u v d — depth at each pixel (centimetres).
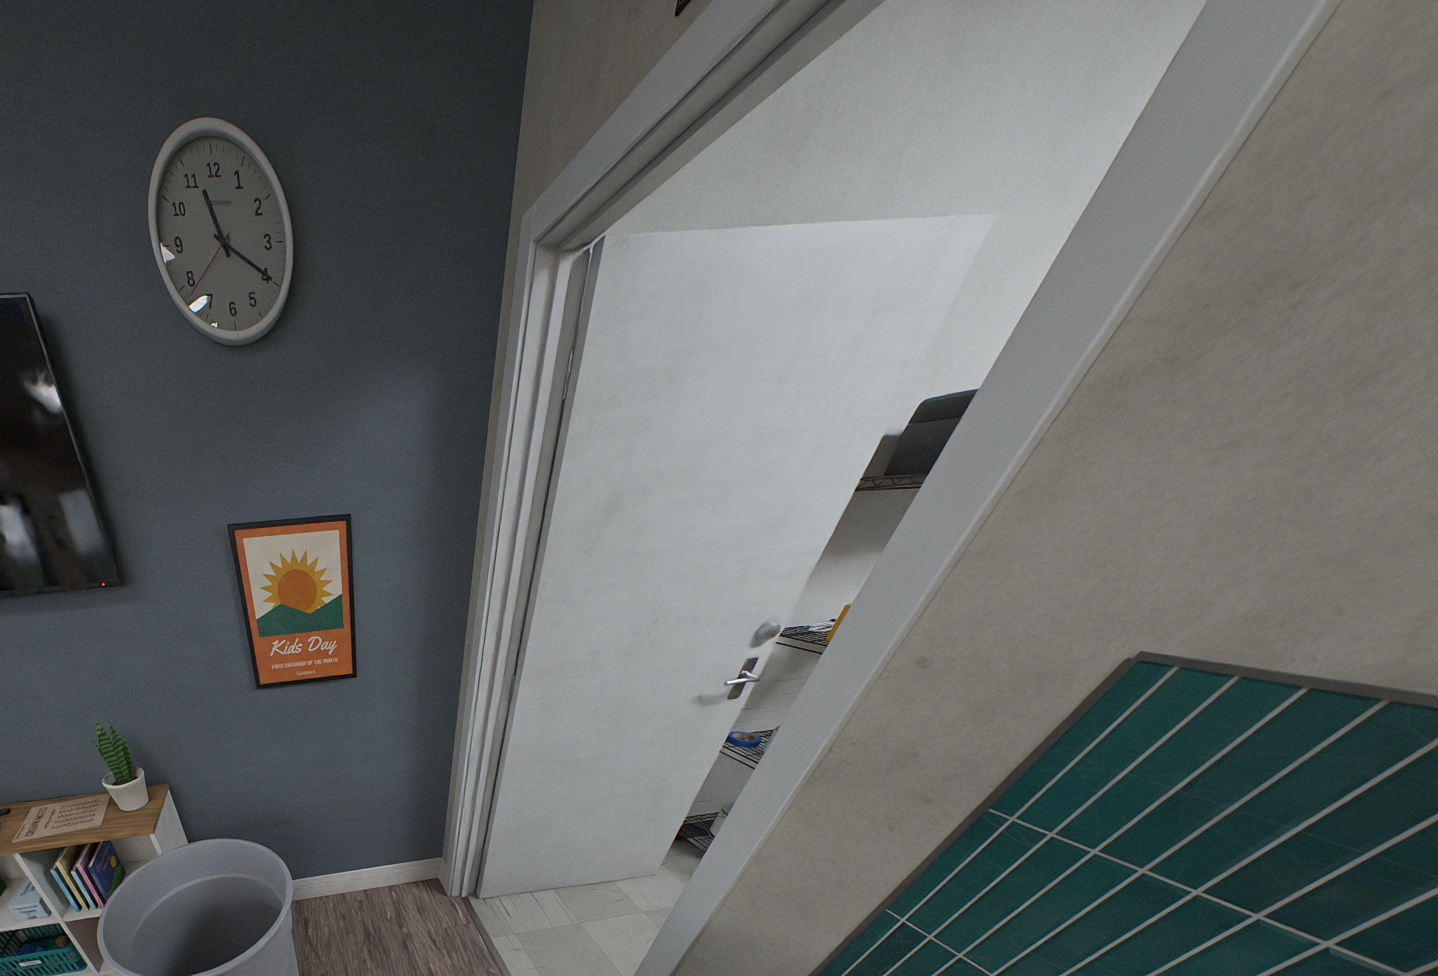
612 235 87.8
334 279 98.6
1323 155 25.9
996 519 39.2
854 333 100.9
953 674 43.0
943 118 98.2
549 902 200.2
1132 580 33.4
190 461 113.1
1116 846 35.7
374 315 102.8
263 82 82.9
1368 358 25.5
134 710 148.3
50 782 159.0
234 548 124.4
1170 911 33.9
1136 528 33.0
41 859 150.1
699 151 68.2
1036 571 37.5
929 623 44.1
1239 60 27.1
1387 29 24.1
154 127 83.9
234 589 131.7
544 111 83.4
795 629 168.1
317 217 93.1
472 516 129.8
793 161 98.6
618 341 97.1
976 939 44.1
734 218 102.3
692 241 89.6
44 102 80.7
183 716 152.1
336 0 79.1
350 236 95.3
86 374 101.4
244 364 104.3
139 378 103.1
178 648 139.0
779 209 102.6
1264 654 29.3
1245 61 26.9
